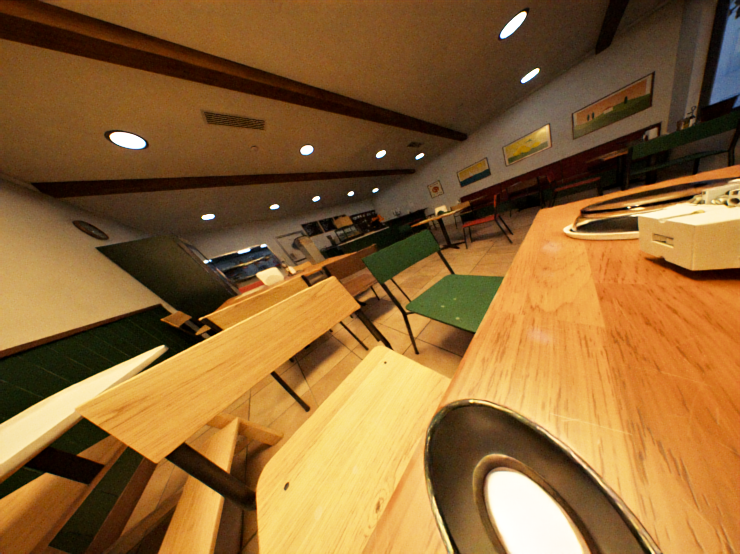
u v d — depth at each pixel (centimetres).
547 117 318.6
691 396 7.4
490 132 380.3
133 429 22.5
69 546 48.3
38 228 124.6
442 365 74.3
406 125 256.1
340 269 95.7
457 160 453.8
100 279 134.9
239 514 50.5
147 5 83.5
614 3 172.4
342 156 297.8
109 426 21.5
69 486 32.7
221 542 46.3
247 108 152.3
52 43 78.9
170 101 126.1
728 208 11.1
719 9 174.9
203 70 107.9
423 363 78.7
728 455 5.8
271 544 21.4
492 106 315.9
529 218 269.4
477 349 13.3
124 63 93.0
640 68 241.8
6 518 30.8
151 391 24.4
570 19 184.3
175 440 24.2
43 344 77.0
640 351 9.5
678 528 5.1
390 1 115.2
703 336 9.2
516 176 392.4
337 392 39.9
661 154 250.5
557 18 177.0
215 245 421.0
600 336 11.0
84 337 92.7
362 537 19.5
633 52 238.4
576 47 234.9
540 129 332.3
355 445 28.4
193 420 25.8
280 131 192.1
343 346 113.9
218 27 98.9
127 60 92.3
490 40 173.9
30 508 31.1
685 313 10.5
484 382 10.8
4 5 68.2
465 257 198.8
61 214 157.2
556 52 230.0
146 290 172.9
